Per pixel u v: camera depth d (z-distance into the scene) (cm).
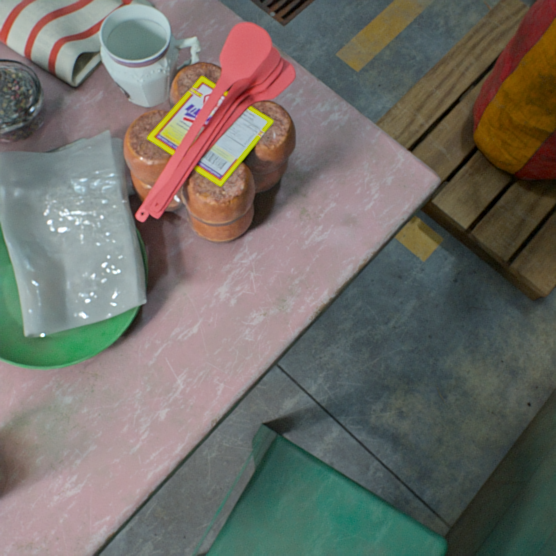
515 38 116.8
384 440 128.5
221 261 64.1
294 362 133.3
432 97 145.4
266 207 66.3
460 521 121.2
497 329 137.3
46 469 56.7
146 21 66.2
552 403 127.5
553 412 122.9
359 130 69.9
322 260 64.5
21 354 58.3
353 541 80.4
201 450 126.6
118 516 55.7
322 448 127.5
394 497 124.8
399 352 134.8
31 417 58.2
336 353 134.3
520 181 138.7
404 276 140.8
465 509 123.9
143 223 65.2
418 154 140.1
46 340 60.2
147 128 56.6
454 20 165.8
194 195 54.6
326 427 128.9
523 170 131.2
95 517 55.5
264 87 58.0
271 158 57.4
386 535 80.8
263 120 57.2
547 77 109.1
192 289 63.0
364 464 126.7
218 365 60.5
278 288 63.3
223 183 55.0
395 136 141.5
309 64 159.4
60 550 54.5
